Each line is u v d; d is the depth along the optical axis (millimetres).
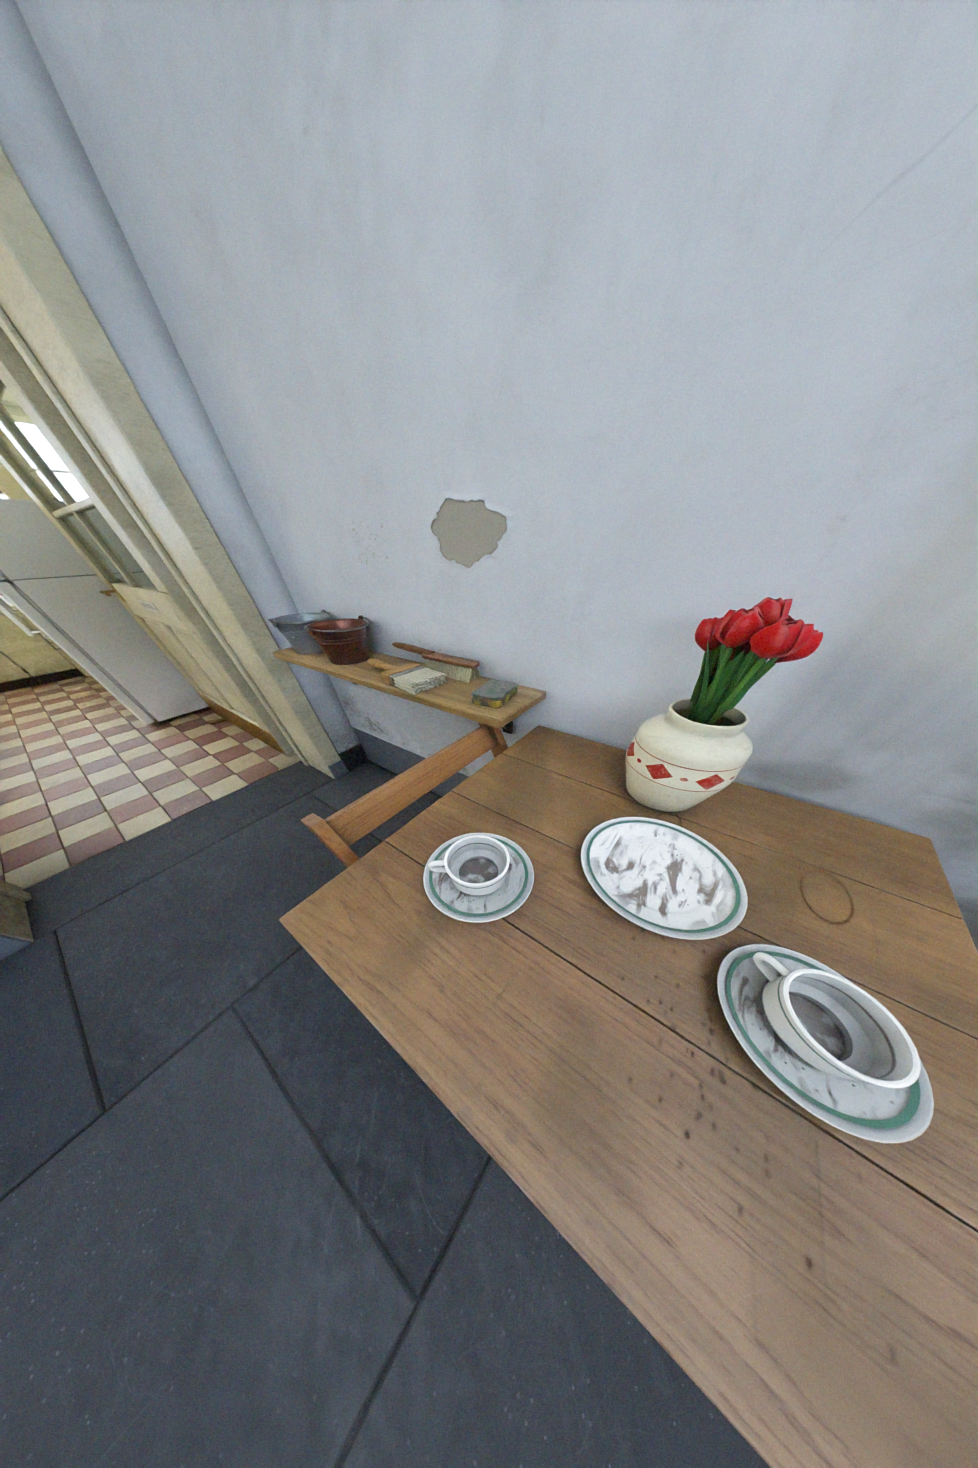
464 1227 548
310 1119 655
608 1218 214
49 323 600
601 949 353
